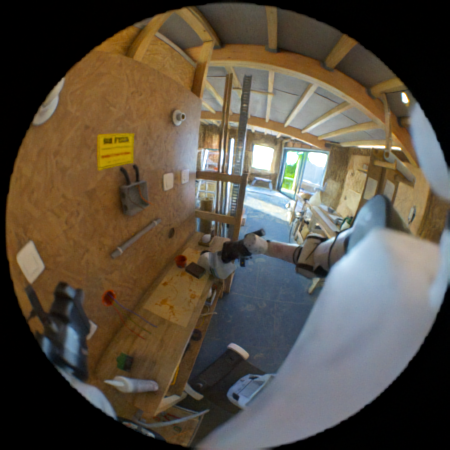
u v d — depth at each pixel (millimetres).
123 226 407
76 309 101
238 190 985
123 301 411
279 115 2834
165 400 207
